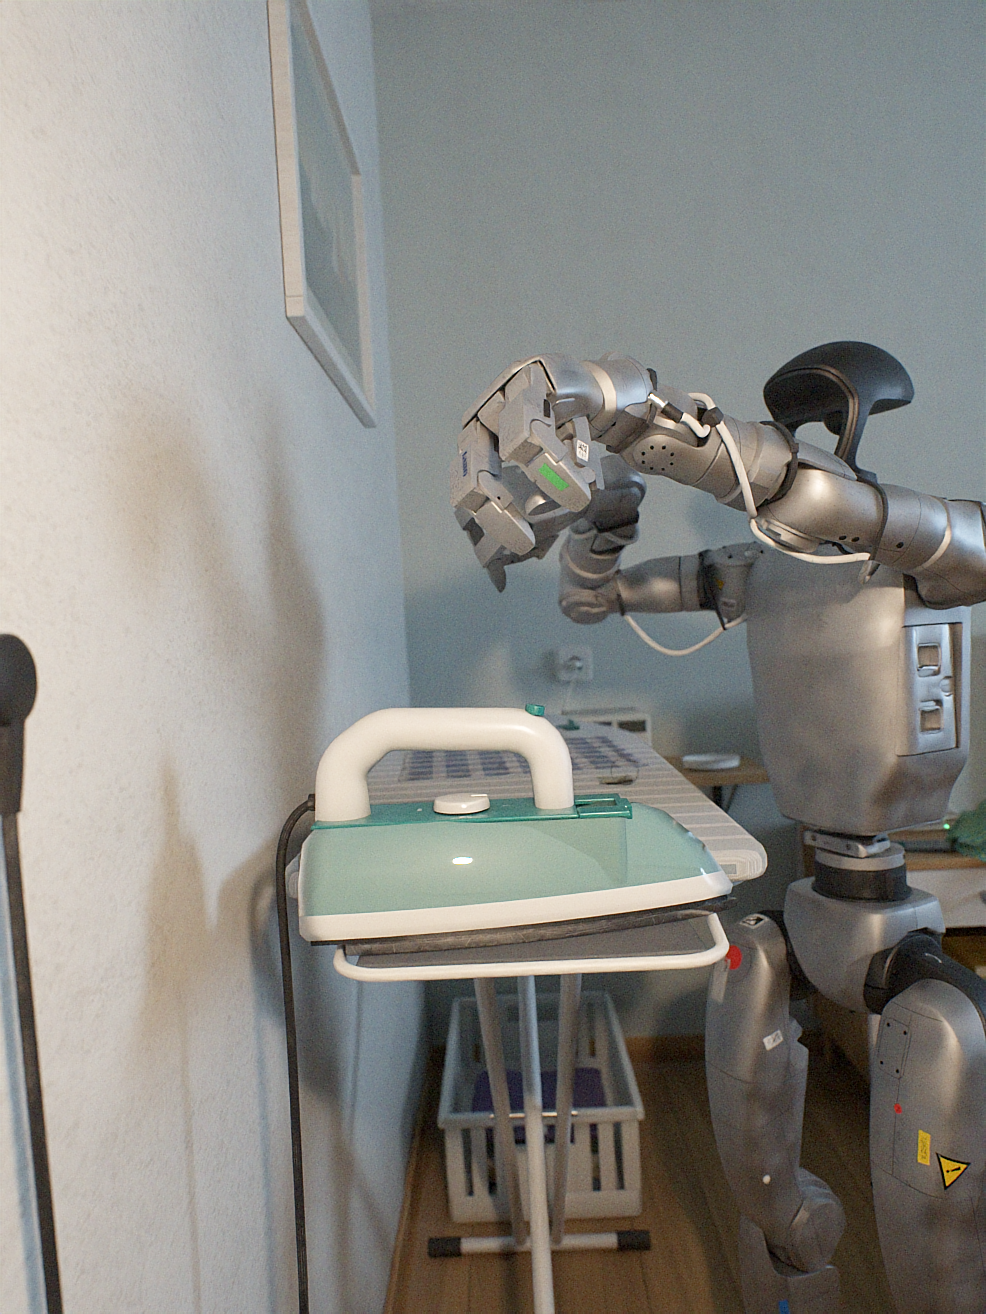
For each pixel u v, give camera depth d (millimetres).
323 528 1223
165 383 657
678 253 2133
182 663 661
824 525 716
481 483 592
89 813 504
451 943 569
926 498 753
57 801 469
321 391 1261
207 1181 657
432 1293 1478
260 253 957
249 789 814
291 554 1027
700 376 2143
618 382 643
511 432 559
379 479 1842
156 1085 576
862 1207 1631
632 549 2162
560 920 584
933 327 2126
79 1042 479
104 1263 494
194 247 739
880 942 889
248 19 958
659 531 2159
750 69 2112
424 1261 1553
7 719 355
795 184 2120
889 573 845
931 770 875
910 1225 814
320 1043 1044
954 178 2112
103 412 549
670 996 2203
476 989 912
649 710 2177
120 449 571
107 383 557
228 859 744
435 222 2142
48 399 482
